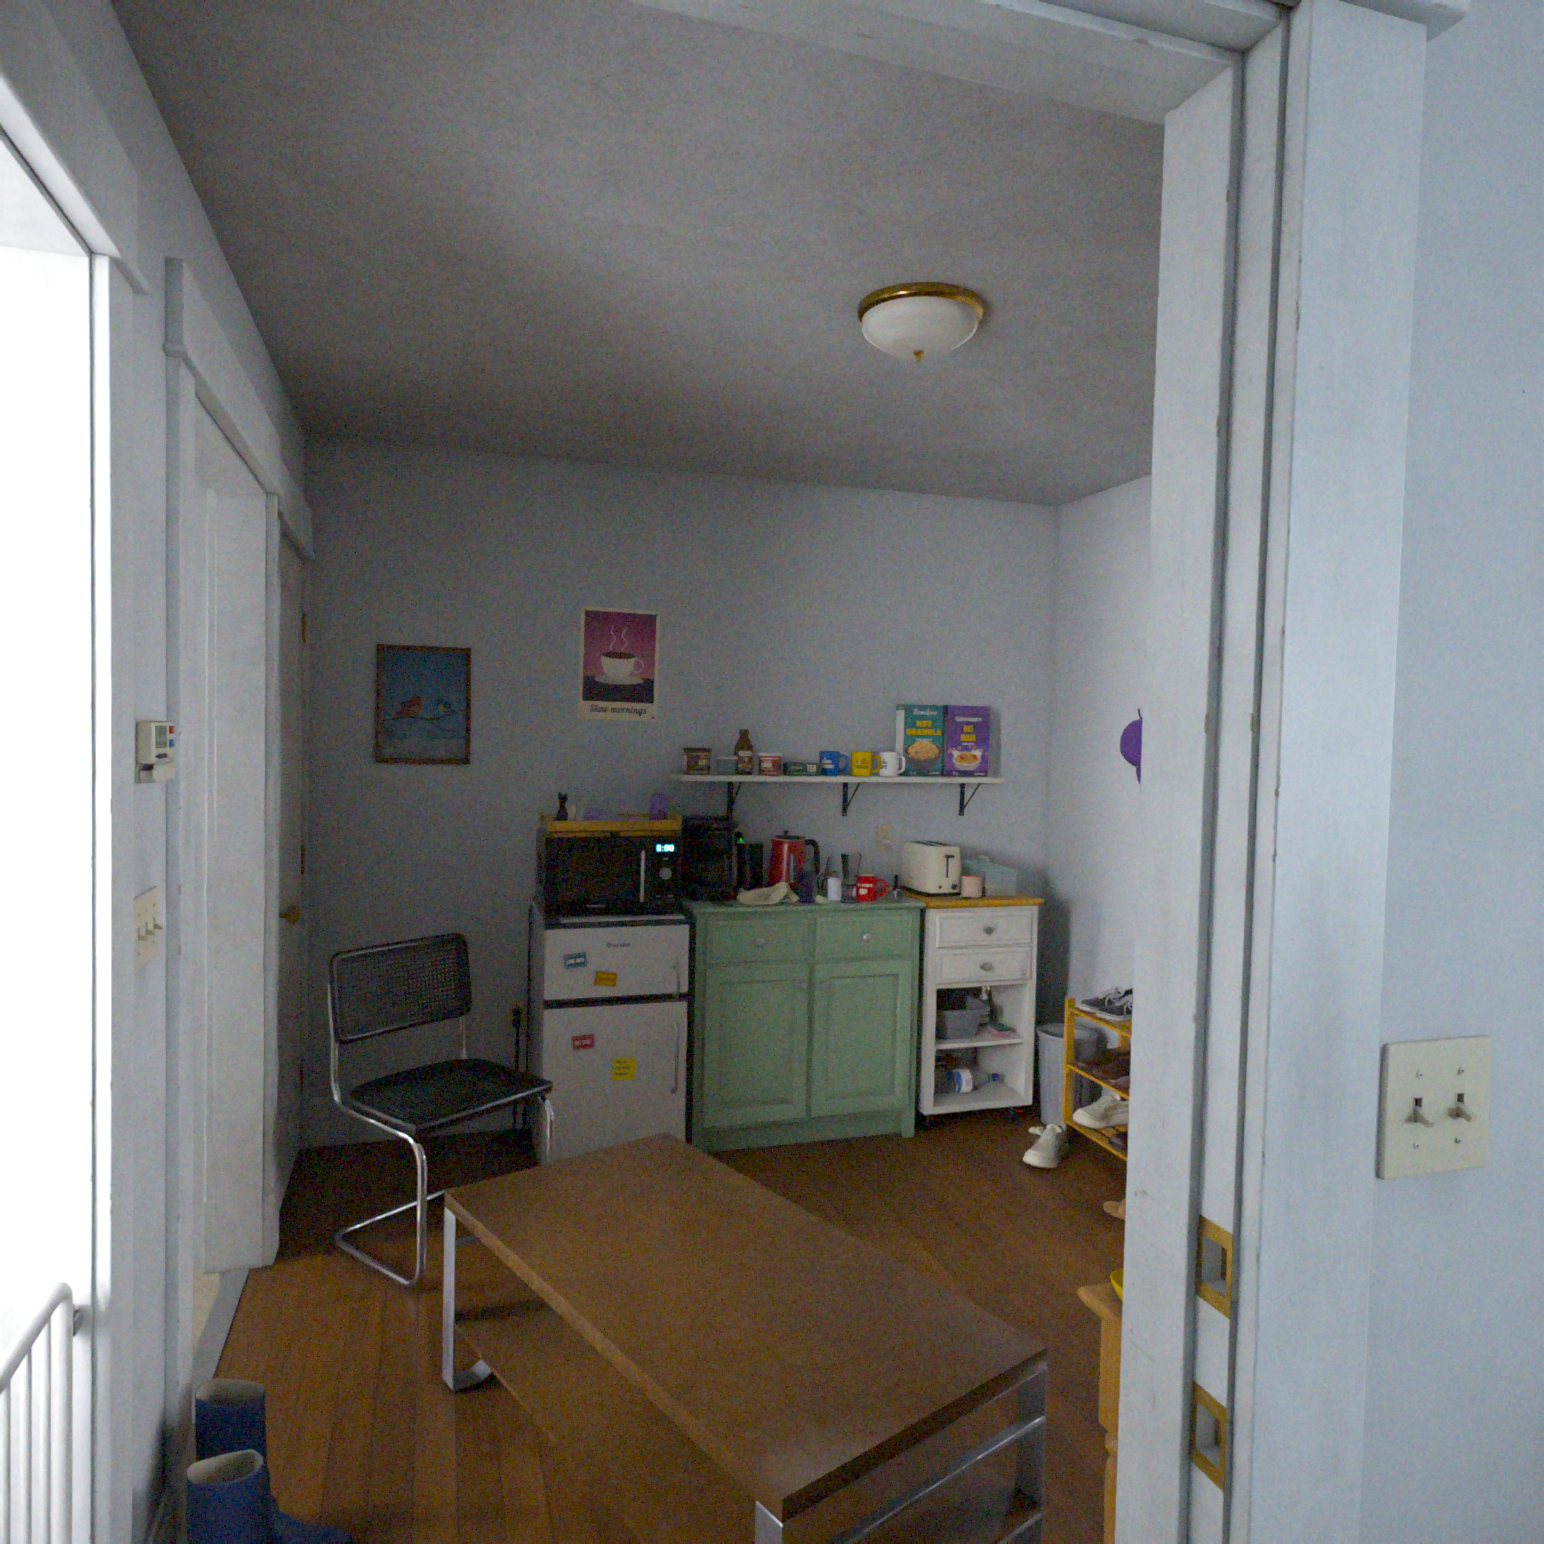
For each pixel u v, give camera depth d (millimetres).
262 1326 2617
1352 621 818
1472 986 901
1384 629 827
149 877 1699
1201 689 858
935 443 3580
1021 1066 4128
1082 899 4325
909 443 3587
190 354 1773
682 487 4026
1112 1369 1322
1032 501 4435
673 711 4053
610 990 3469
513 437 3622
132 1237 1544
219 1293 2756
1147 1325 933
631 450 3757
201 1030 2863
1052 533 4519
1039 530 4500
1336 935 826
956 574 4391
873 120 1701
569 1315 1935
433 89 1645
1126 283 2290
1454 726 882
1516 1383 936
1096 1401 2393
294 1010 3536
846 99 1646
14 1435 1412
